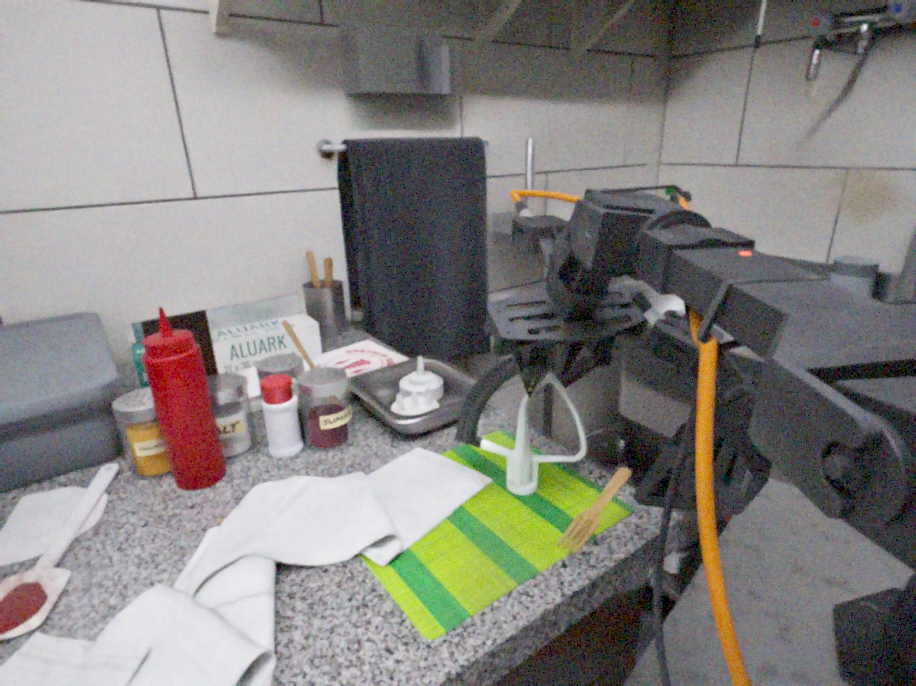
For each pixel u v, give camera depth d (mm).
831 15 1199
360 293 1148
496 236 1416
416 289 1216
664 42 1589
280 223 1087
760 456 423
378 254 1142
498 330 450
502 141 1348
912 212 1244
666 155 1700
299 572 492
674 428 1320
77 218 894
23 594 464
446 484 604
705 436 228
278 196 1070
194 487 607
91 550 526
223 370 895
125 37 866
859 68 1263
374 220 1115
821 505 131
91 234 911
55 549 517
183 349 563
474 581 475
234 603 444
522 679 492
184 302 1023
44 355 732
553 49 1362
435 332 1280
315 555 506
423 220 1174
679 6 1564
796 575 637
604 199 325
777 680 517
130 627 418
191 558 512
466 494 587
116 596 472
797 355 147
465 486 600
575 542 514
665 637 562
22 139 828
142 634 413
